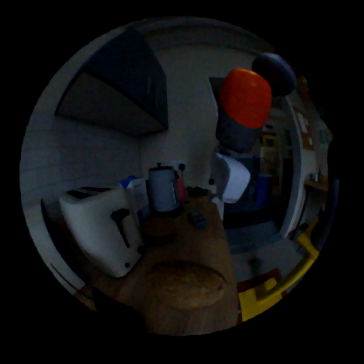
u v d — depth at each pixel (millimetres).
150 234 251
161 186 418
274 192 2447
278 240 721
